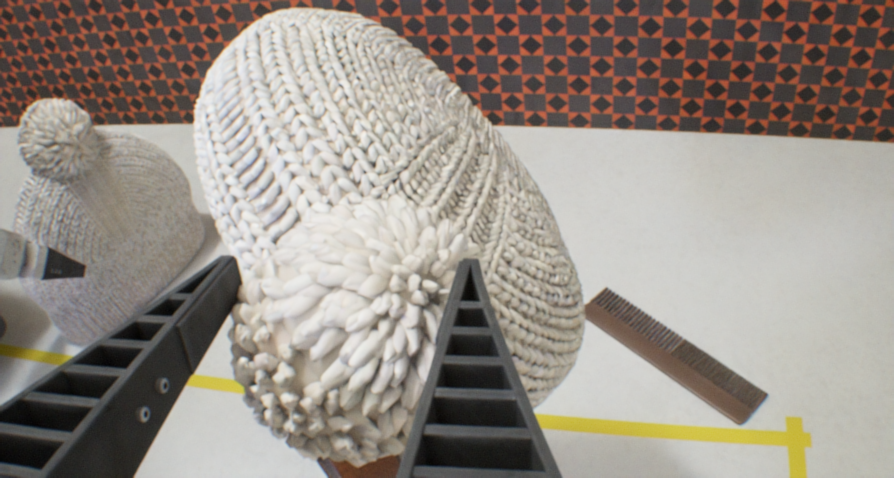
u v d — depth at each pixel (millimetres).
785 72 764
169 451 616
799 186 761
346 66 262
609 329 656
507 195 290
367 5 798
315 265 191
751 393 594
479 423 148
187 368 181
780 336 634
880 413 567
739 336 639
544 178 810
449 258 212
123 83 932
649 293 684
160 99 942
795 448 557
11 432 138
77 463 135
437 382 150
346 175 229
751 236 720
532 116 867
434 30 807
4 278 510
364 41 289
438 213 244
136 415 157
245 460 604
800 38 732
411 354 188
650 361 628
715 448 567
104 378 157
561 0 756
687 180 785
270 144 234
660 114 833
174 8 837
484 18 786
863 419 566
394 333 187
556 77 823
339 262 193
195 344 183
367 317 184
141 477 599
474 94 859
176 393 175
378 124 247
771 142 815
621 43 779
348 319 183
